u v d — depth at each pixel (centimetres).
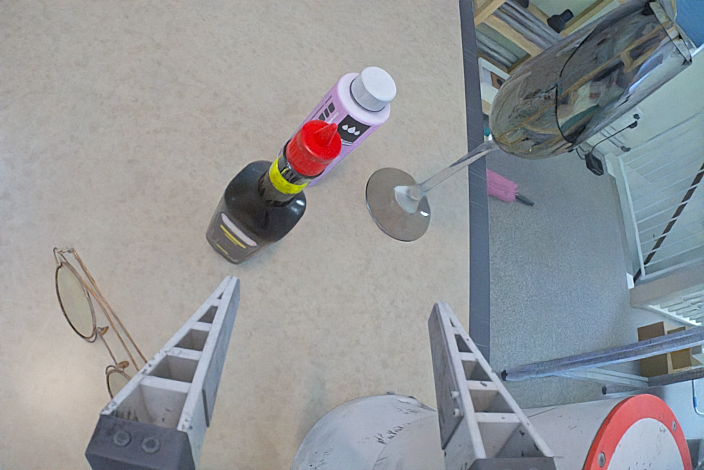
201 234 32.2
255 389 30.1
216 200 33.7
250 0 42.8
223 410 28.5
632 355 104.9
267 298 33.1
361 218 40.0
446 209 45.9
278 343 32.2
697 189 263.7
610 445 15.0
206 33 38.6
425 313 39.9
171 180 32.4
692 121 208.7
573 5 162.8
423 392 36.9
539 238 179.5
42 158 27.8
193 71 36.6
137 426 10.4
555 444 16.4
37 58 29.6
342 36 47.5
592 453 14.5
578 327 173.9
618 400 17.1
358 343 35.5
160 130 33.3
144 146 32.2
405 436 25.3
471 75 58.2
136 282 28.6
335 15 48.3
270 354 31.6
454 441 13.0
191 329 14.0
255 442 28.7
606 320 187.0
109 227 28.9
